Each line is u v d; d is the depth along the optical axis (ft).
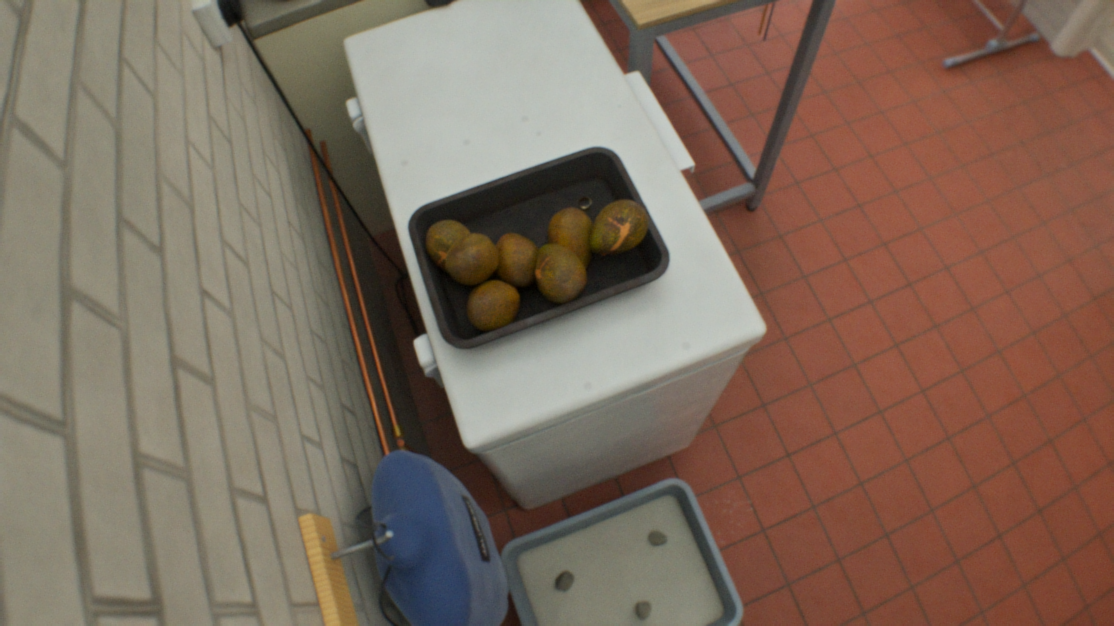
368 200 6.329
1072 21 7.144
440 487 2.880
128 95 2.057
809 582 5.186
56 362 1.268
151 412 1.603
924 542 5.242
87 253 1.534
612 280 3.393
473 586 2.732
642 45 3.977
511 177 3.474
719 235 6.648
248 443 2.155
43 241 1.351
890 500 5.424
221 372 2.146
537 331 3.305
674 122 7.294
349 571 2.638
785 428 5.770
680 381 3.442
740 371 6.025
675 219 3.539
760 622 5.078
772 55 7.679
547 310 3.340
